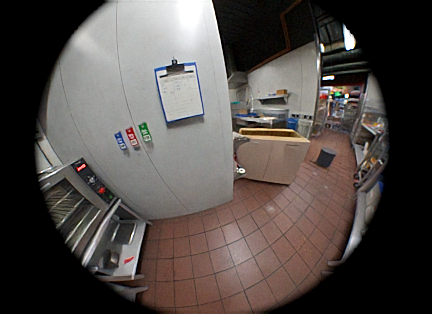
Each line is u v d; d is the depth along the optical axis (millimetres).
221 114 472
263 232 496
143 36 170
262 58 1318
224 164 633
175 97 345
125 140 351
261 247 379
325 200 436
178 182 576
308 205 517
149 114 354
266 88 1651
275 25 583
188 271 268
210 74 362
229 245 464
